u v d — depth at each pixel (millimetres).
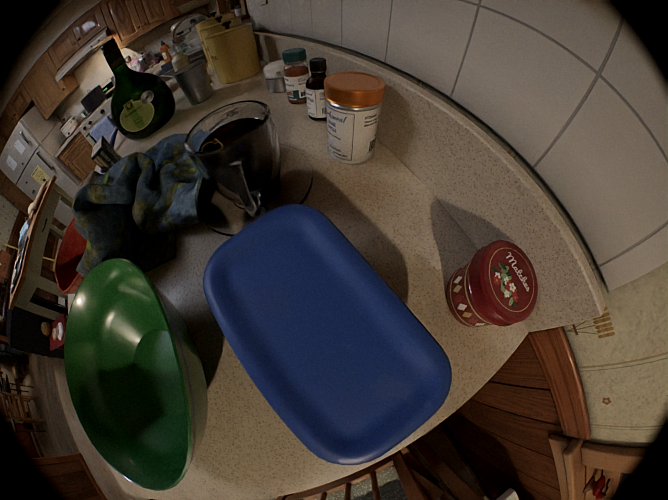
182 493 81
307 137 274
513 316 112
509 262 129
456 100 155
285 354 108
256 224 137
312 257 131
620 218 54
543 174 114
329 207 223
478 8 63
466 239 206
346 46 227
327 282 125
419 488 188
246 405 143
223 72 365
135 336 153
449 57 126
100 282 119
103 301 127
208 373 153
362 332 113
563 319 110
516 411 234
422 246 203
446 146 173
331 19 202
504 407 272
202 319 174
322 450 81
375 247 203
